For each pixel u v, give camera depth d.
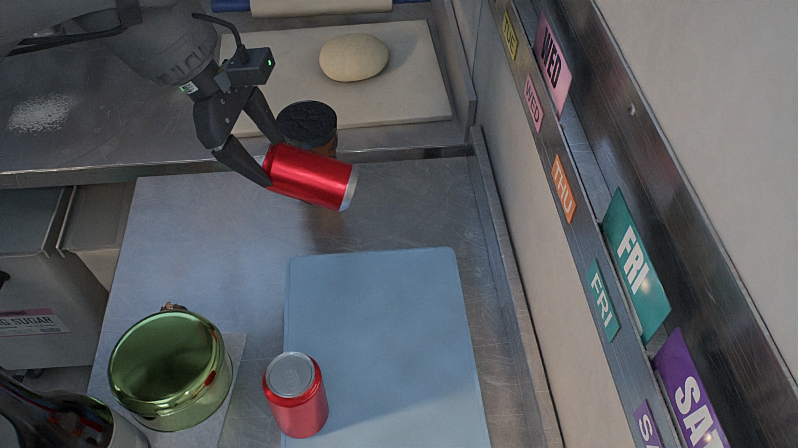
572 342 0.626
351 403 0.769
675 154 0.400
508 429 0.750
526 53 0.603
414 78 1.181
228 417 0.761
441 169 1.024
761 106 0.312
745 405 0.336
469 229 0.944
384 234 0.939
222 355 0.741
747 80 0.322
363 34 1.191
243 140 1.099
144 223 0.955
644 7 0.428
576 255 0.501
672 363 0.366
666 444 0.368
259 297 0.869
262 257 0.913
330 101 1.140
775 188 0.306
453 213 0.965
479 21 0.958
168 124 1.126
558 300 0.662
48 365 1.655
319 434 0.745
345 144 1.091
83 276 1.410
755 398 0.327
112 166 1.065
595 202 0.491
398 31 1.279
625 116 0.460
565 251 0.629
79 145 1.093
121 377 0.712
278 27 1.317
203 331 0.749
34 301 1.381
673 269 0.404
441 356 0.809
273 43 1.254
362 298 0.865
